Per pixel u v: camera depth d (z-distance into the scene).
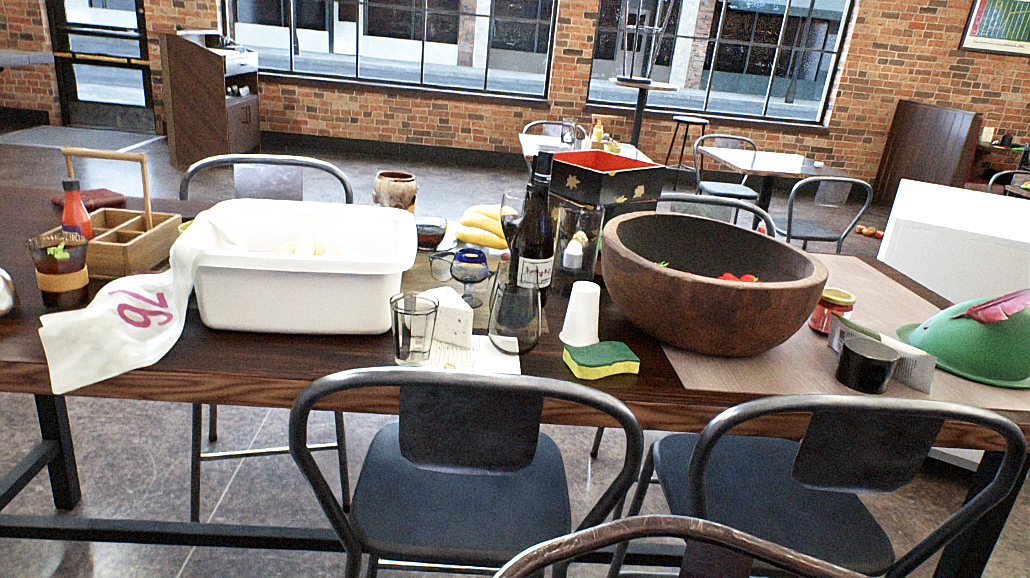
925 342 1.231
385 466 1.220
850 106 7.213
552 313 1.255
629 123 7.179
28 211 1.513
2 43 6.633
